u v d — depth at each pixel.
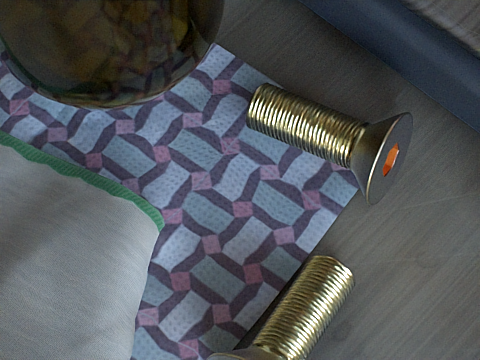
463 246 0.400
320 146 0.399
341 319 0.390
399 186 0.410
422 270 0.397
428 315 0.390
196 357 0.382
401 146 0.402
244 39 0.436
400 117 0.389
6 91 0.427
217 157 0.415
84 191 0.399
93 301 0.378
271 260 0.398
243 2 0.443
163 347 0.383
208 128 0.420
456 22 0.389
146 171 0.412
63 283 0.382
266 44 0.435
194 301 0.391
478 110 0.398
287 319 0.370
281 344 0.365
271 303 0.393
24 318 0.379
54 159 0.410
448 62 0.395
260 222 0.404
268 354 0.361
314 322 0.372
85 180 0.402
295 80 0.429
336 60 0.432
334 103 0.425
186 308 0.390
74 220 0.392
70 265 0.384
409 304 0.392
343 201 0.407
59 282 0.383
